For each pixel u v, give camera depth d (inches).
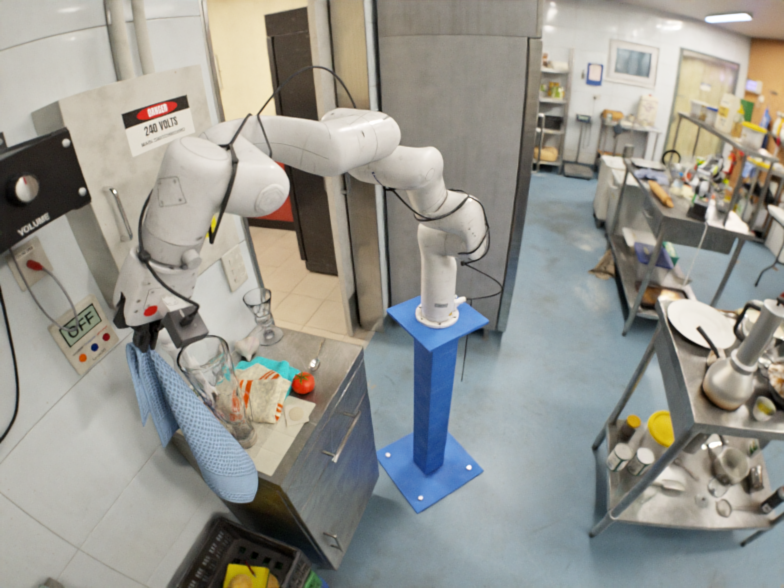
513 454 65.53
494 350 88.41
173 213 13.89
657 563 44.11
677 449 33.29
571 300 102.54
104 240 20.15
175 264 15.42
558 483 59.58
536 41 50.42
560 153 202.40
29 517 18.03
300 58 80.02
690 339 38.30
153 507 30.95
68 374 22.28
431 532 54.65
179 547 34.46
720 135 63.21
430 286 40.03
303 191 102.49
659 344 44.89
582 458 63.02
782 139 102.98
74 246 21.71
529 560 49.08
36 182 10.81
